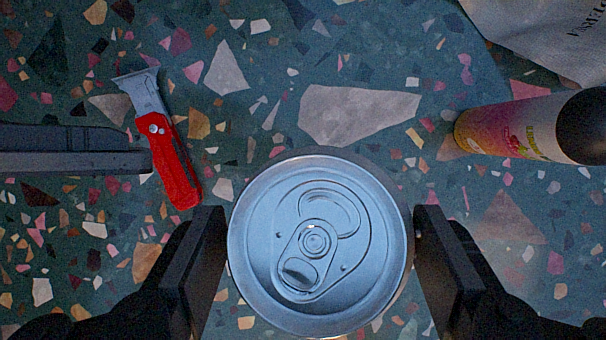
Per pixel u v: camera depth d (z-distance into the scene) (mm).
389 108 383
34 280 417
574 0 351
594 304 401
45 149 90
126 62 385
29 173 86
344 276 99
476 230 395
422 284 103
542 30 346
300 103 385
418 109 382
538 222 392
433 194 392
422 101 381
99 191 403
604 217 390
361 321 94
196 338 90
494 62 374
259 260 103
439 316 89
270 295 101
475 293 78
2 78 391
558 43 333
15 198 406
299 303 100
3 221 410
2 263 416
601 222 390
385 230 99
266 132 390
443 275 86
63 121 395
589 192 387
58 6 380
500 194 390
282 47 378
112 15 380
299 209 103
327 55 378
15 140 86
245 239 106
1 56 388
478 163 387
